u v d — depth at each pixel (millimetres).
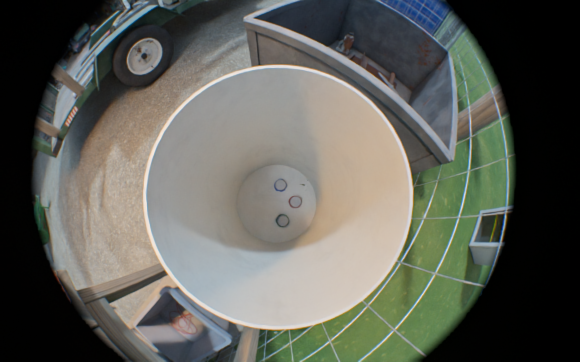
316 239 628
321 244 542
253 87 335
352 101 297
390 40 775
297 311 222
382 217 297
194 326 581
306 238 745
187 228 343
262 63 617
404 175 244
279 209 927
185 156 353
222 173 618
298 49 439
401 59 836
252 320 193
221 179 630
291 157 813
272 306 245
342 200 551
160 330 483
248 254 550
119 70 800
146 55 938
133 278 320
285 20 547
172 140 289
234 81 299
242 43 1283
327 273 335
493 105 185
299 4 498
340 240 441
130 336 141
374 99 405
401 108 339
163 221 264
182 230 318
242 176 883
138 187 978
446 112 392
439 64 585
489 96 194
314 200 936
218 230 526
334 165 559
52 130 495
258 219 915
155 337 414
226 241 522
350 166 458
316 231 712
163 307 580
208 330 583
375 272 218
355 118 328
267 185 959
